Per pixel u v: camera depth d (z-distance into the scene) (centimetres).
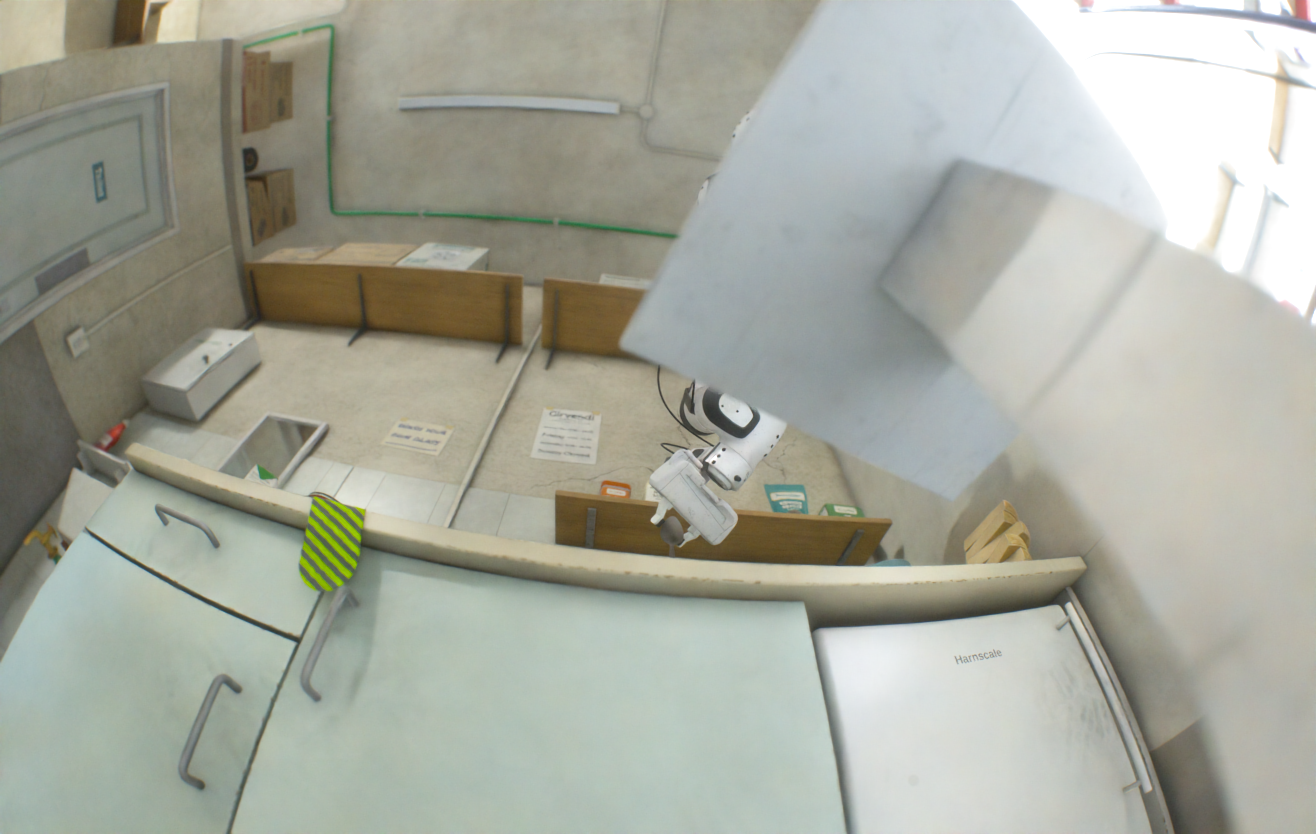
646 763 34.9
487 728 35.1
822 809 31.6
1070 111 19.9
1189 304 8.8
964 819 30.4
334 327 197.5
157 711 22.2
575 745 35.5
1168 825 19.0
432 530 49.7
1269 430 5.5
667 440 166.2
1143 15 73.9
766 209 25.5
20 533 51.0
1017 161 22.5
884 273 27.2
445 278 187.4
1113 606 49.6
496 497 130.3
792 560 124.6
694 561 52.6
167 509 38.5
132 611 28.9
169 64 86.6
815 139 23.1
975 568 55.4
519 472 141.7
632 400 183.6
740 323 29.6
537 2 177.8
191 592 35.6
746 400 32.9
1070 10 175.5
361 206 234.0
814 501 150.1
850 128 22.6
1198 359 8.3
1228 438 6.8
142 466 44.6
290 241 241.6
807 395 32.6
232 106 134.8
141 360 119.3
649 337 30.2
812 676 44.3
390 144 215.1
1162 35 158.2
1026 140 21.6
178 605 32.9
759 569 52.7
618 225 247.8
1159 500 8.6
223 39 108.8
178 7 116.9
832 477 161.7
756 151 23.7
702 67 199.9
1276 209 124.1
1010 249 17.7
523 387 179.9
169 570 35.7
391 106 202.8
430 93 201.3
